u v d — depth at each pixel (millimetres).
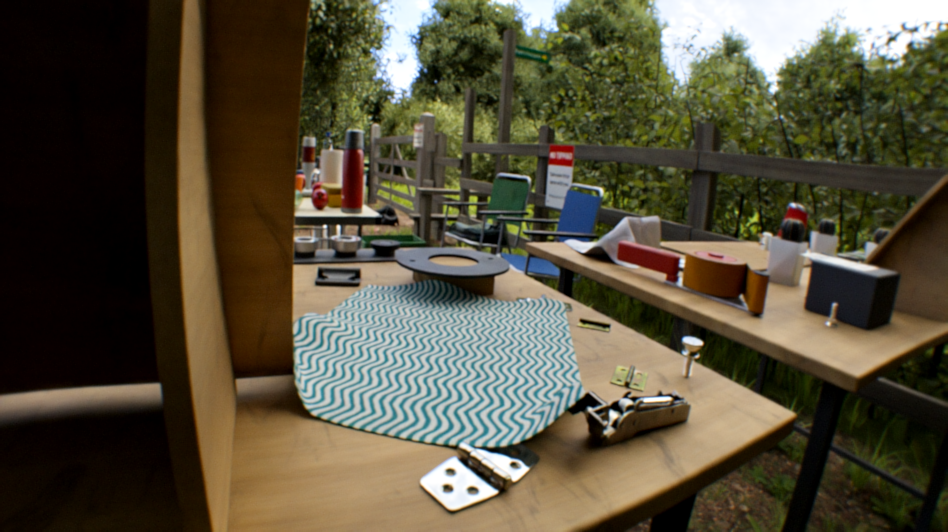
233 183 209
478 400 329
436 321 485
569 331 485
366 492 225
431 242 5521
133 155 178
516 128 18744
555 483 244
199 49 147
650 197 3168
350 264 700
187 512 143
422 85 18064
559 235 2304
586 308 575
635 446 281
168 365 134
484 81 17509
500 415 311
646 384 371
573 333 484
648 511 235
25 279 191
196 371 148
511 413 314
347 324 442
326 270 602
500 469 240
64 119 156
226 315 260
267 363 301
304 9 172
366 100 16672
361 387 332
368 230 6014
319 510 207
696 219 2177
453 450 269
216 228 221
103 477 195
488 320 501
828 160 2476
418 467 250
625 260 817
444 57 16874
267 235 236
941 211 616
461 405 320
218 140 192
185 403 138
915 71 1692
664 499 240
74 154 166
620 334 489
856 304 554
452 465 251
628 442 286
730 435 292
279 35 174
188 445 140
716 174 2107
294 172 219
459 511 218
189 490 143
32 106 149
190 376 138
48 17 134
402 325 464
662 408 297
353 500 217
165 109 121
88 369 243
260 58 177
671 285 731
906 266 661
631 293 721
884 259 693
